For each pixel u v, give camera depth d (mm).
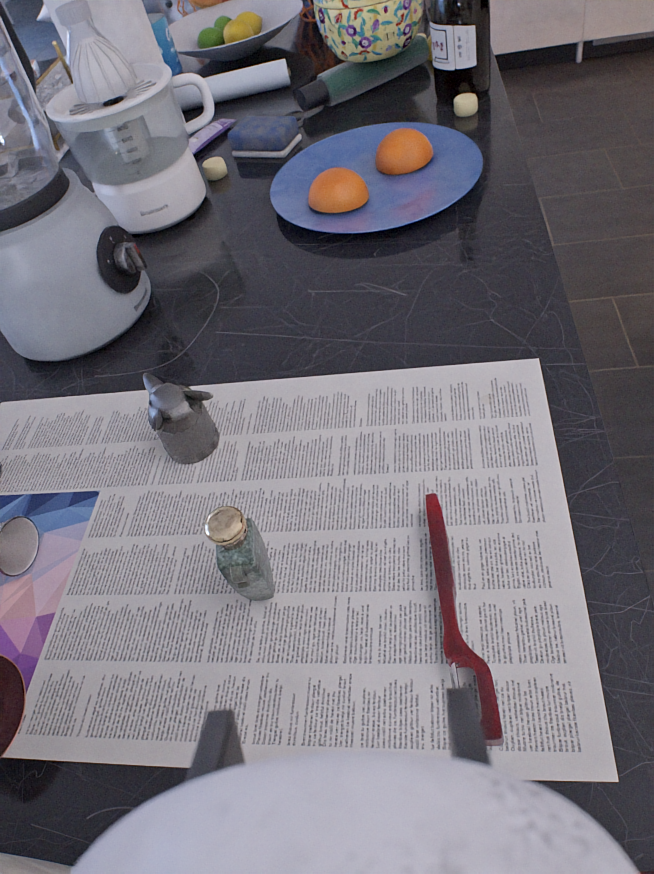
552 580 415
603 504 445
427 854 57
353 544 461
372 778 67
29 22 5725
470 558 437
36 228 567
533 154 2506
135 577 476
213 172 870
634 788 331
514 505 457
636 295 1873
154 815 69
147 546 493
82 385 638
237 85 1037
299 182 809
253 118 908
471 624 406
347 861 56
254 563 387
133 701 413
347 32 892
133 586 472
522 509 454
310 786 66
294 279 689
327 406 556
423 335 593
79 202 599
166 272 747
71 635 454
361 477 499
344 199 732
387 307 629
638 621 388
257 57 1187
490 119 851
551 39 2908
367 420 536
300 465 518
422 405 536
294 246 732
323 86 942
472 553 439
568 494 455
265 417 561
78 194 598
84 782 385
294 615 433
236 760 101
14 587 491
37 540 506
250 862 57
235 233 776
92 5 835
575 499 451
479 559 435
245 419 564
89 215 605
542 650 387
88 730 406
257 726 389
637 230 2073
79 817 372
